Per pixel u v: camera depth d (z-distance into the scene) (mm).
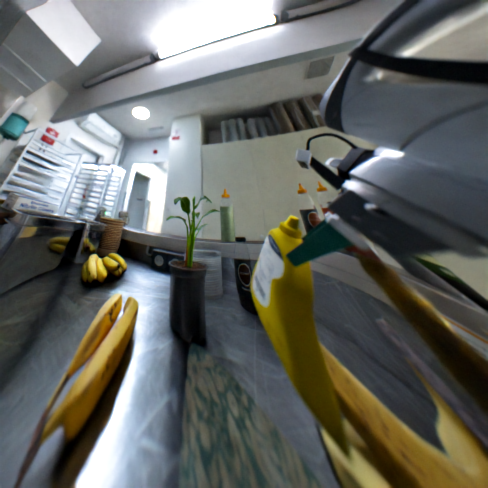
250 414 222
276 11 1119
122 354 236
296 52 838
